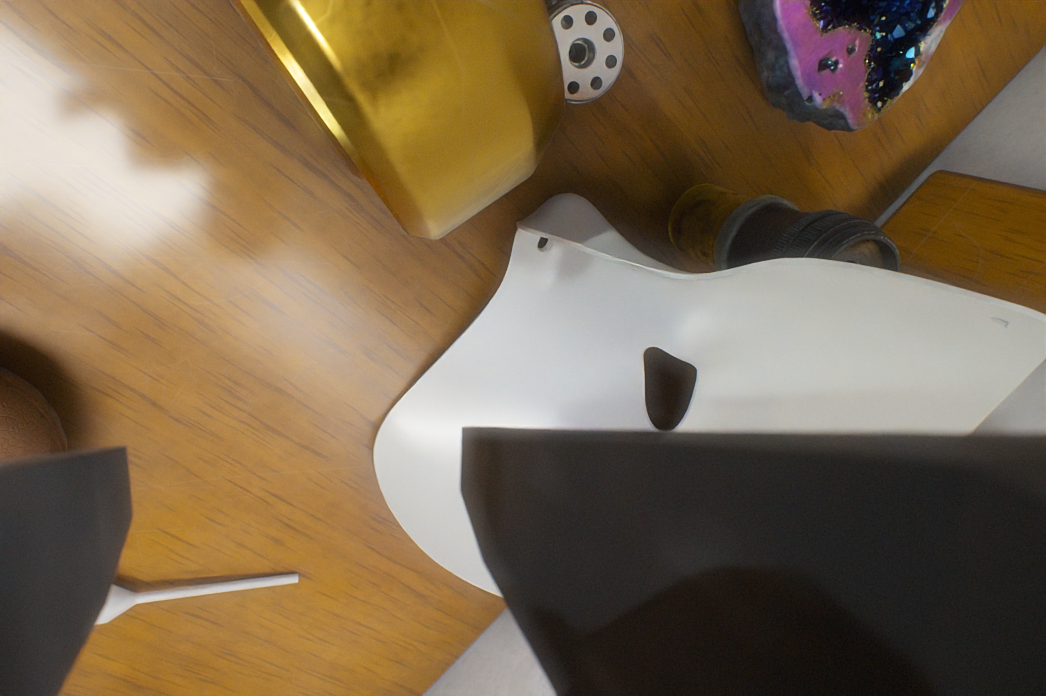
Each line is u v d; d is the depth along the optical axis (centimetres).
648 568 5.8
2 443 17.5
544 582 7.6
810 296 18.0
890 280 15.5
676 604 5.5
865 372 19.1
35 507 6.4
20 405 18.2
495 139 12.2
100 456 7.9
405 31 10.4
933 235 24.0
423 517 24.4
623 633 6.2
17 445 17.8
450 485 24.9
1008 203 22.8
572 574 7.0
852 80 21.3
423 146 11.5
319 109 18.3
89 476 7.5
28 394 18.7
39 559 6.5
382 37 10.3
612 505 6.2
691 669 5.4
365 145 11.3
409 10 10.3
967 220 23.5
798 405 21.0
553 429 8.2
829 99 21.3
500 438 8.4
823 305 18.0
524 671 27.6
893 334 17.5
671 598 5.5
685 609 5.4
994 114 27.8
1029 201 22.3
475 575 24.2
